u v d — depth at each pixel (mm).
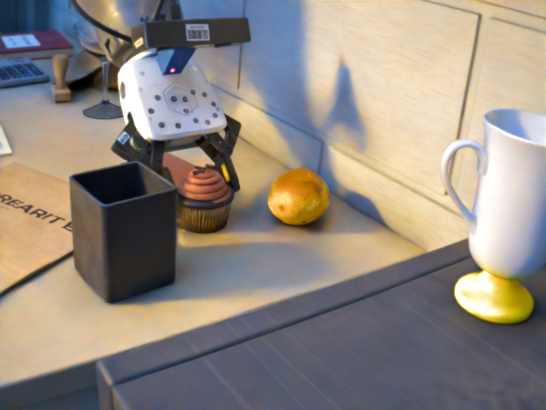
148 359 355
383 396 344
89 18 619
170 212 537
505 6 536
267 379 350
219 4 927
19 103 1005
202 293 563
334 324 403
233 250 637
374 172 721
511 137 362
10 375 436
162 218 534
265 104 882
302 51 787
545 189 368
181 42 605
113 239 508
